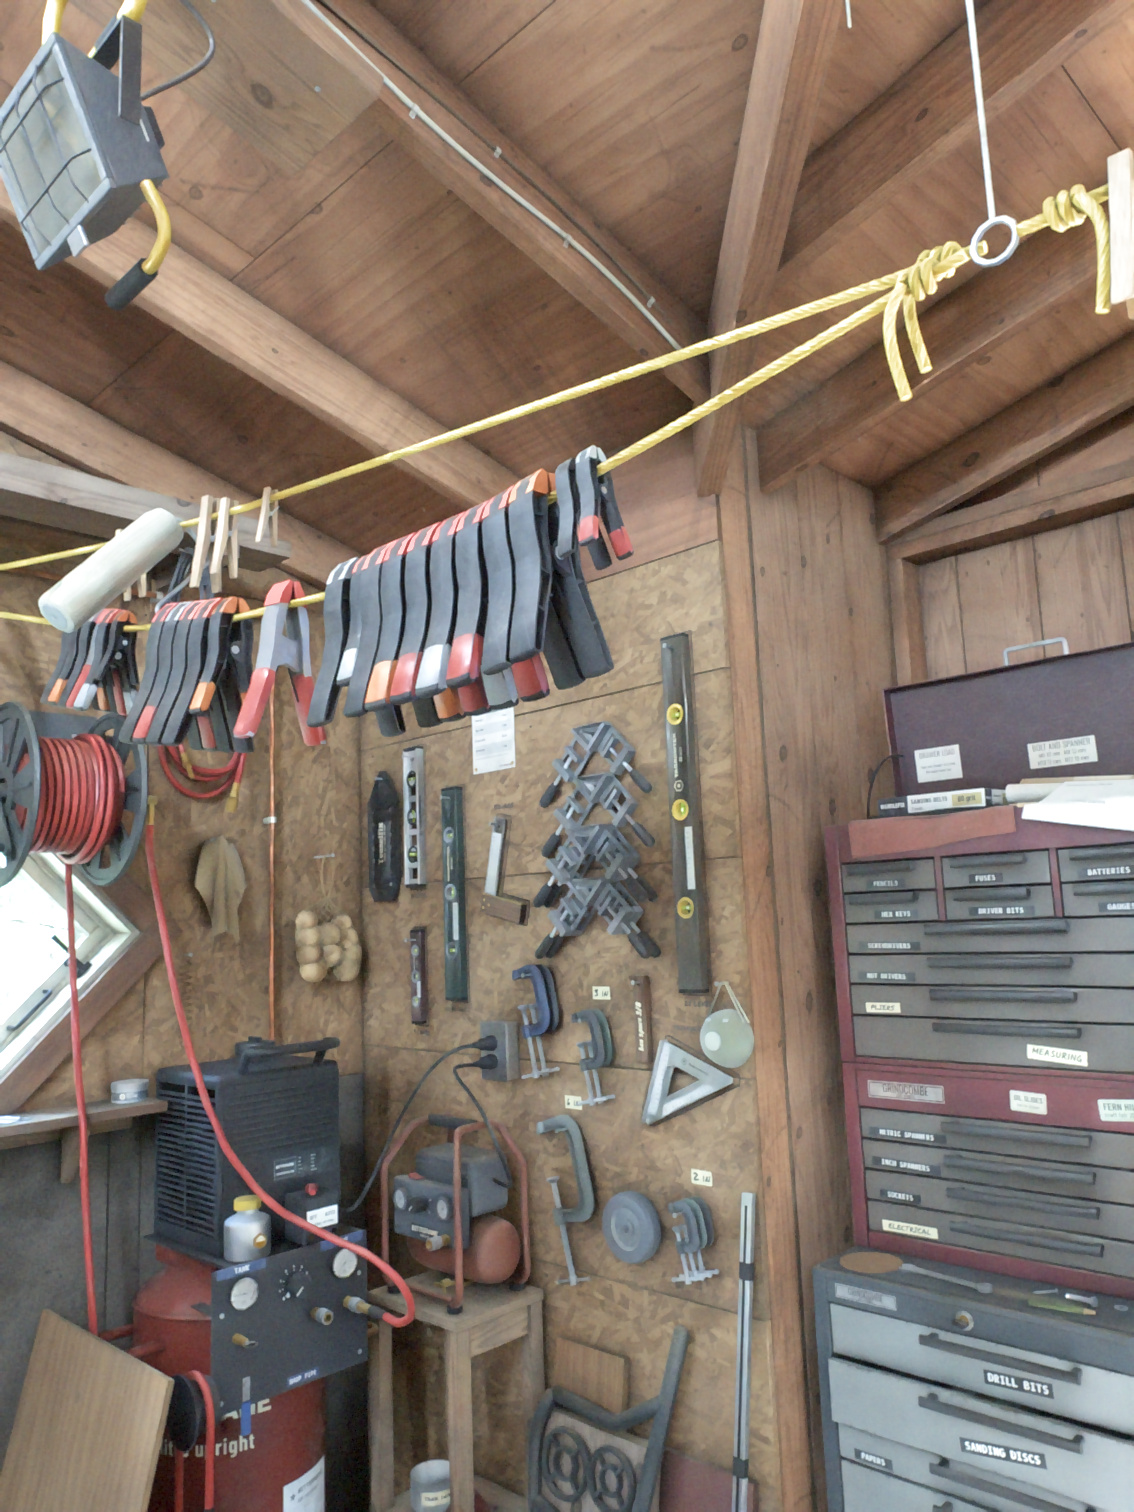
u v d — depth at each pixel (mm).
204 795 2583
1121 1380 1572
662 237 1790
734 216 1654
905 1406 1774
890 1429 1789
